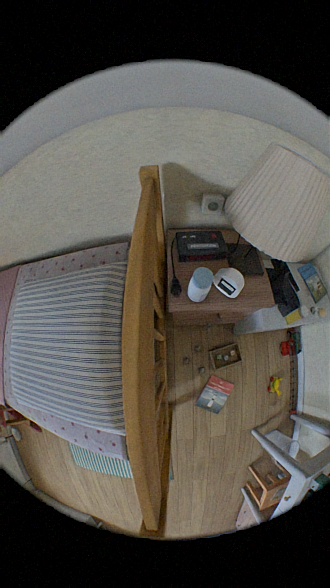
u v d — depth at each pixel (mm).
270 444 478
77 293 384
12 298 526
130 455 112
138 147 255
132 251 204
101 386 312
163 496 136
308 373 725
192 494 496
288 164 131
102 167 295
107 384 323
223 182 369
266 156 160
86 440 324
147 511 63
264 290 479
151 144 251
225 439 710
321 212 162
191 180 372
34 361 306
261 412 763
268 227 241
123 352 159
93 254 572
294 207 178
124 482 546
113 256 564
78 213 446
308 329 799
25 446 518
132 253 203
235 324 933
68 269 562
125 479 563
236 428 736
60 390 287
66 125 124
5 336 452
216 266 512
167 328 998
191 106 142
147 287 237
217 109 142
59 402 277
